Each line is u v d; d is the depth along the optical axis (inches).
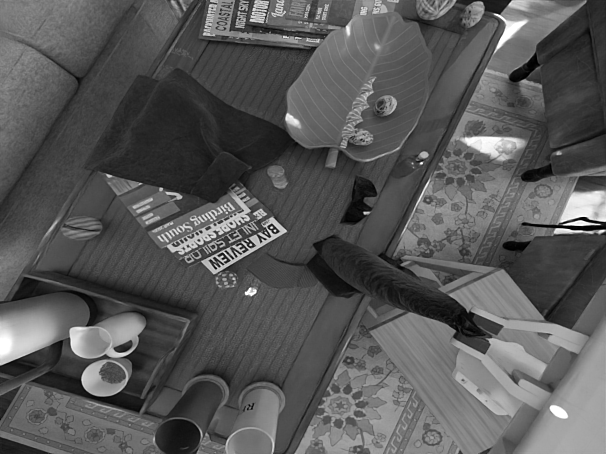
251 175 18.71
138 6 29.47
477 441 18.17
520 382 4.49
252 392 16.46
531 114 40.34
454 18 19.86
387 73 18.58
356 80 18.53
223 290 17.97
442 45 19.77
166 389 17.24
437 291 7.59
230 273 16.70
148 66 34.32
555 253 28.72
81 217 16.34
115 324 14.84
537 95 40.62
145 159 17.12
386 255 17.63
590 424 3.67
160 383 15.98
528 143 39.91
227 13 19.13
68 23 23.18
